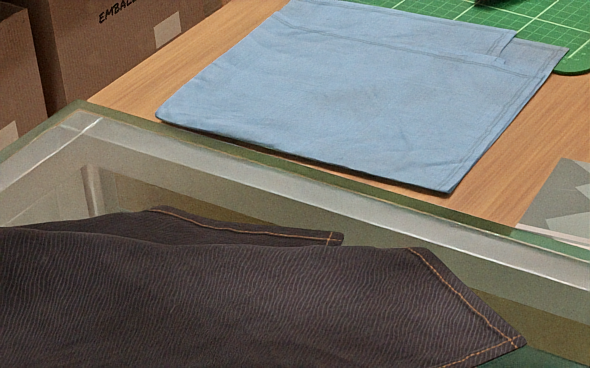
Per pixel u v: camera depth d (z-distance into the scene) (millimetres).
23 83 2417
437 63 994
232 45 1052
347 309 690
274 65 1011
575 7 1055
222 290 700
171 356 671
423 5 1076
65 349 687
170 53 1049
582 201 848
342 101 960
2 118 2395
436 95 957
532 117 935
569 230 825
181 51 1050
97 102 996
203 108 965
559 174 875
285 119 946
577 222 831
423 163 891
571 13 1048
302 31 1050
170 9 2705
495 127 923
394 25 1048
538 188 865
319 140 920
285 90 979
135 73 1027
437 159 895
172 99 967
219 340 672
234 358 655
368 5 1076
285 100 967
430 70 987
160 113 957
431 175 880
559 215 838
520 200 856
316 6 1085
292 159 914
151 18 2664
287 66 1008
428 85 969
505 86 965
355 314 688
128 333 688
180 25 2743
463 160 893
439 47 1015
